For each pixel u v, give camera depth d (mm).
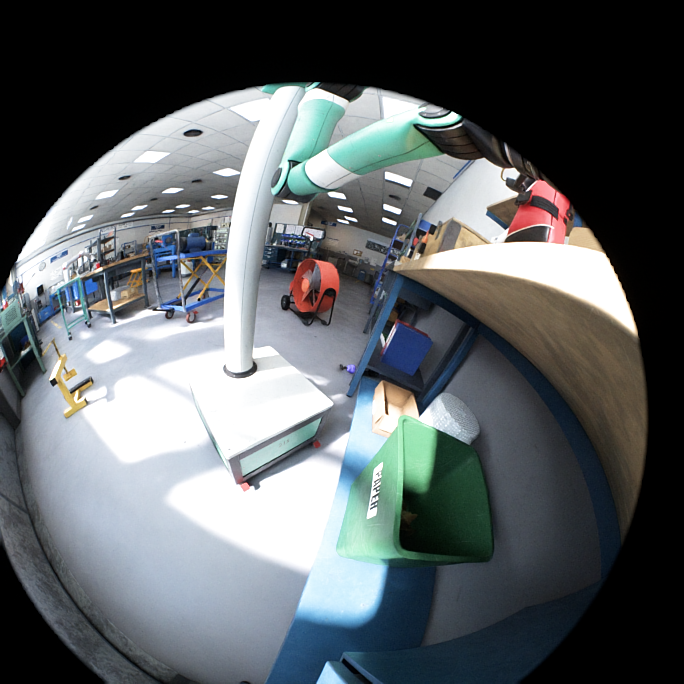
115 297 1472
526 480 319
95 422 669
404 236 1934
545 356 114
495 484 450
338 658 250
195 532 571
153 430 791
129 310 1730
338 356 1672
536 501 250
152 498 588
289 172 155
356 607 386
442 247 271
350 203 3643
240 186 233
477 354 754
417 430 455
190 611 351
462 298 289
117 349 1123
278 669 202
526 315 72
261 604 456
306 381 829
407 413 973
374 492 418
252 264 445
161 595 346
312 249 4243
